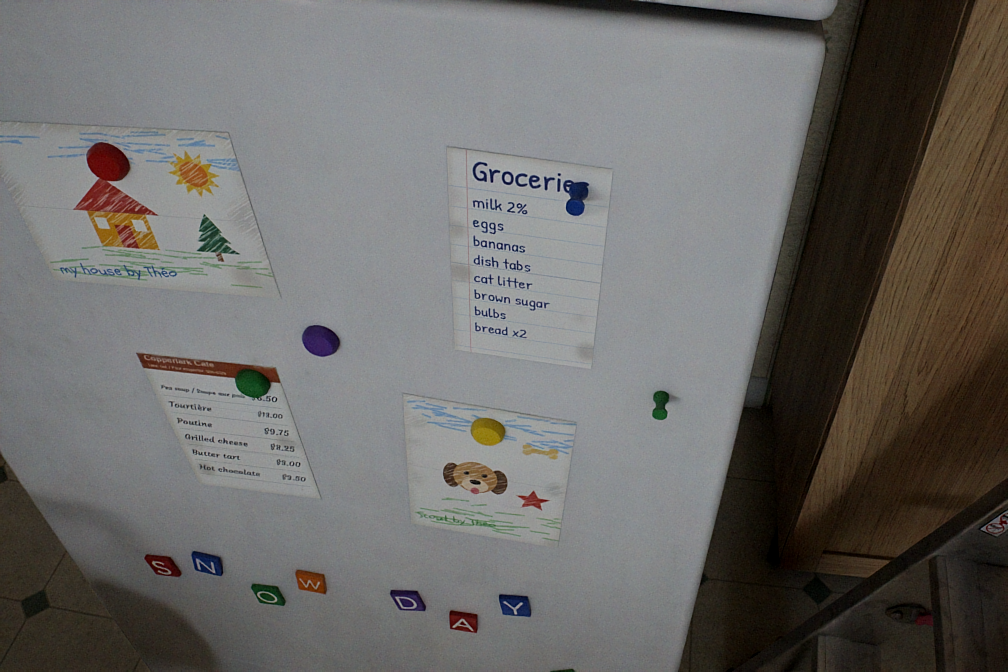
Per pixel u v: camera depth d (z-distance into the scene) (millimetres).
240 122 564
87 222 634
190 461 828
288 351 708
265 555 934
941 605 974
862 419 1204
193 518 900
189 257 648
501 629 991
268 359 717
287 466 815
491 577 914
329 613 1009
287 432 780
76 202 622
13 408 804
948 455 1251
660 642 976
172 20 519
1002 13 813
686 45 502
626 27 500
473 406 730
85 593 1438
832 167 1406
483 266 626
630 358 676
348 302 664
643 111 533
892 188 1031
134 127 574
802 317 1529
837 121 1405
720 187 564
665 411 683
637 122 538
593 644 994
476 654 1041
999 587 995
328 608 1001
